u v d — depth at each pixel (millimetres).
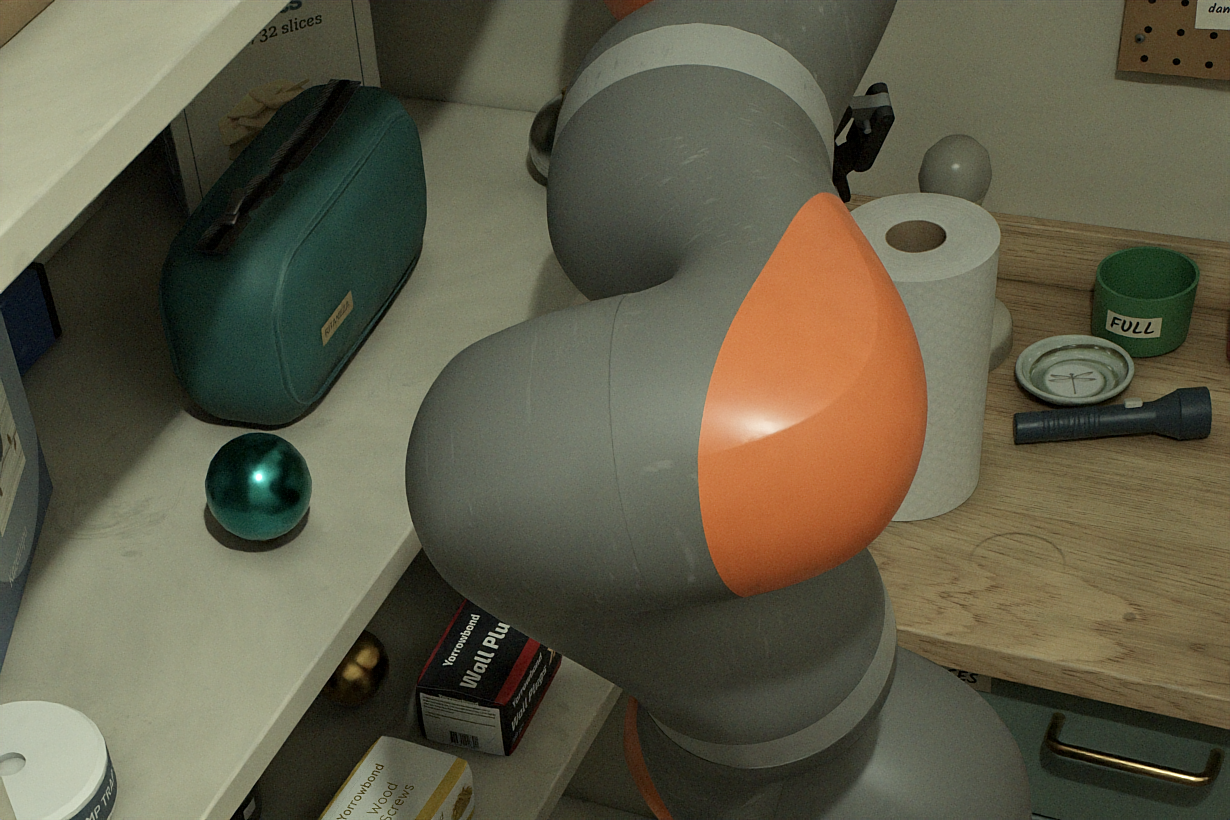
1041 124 1873
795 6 1029
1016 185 1924
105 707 1099
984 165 1777
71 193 810
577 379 880
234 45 884
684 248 939
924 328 1631
